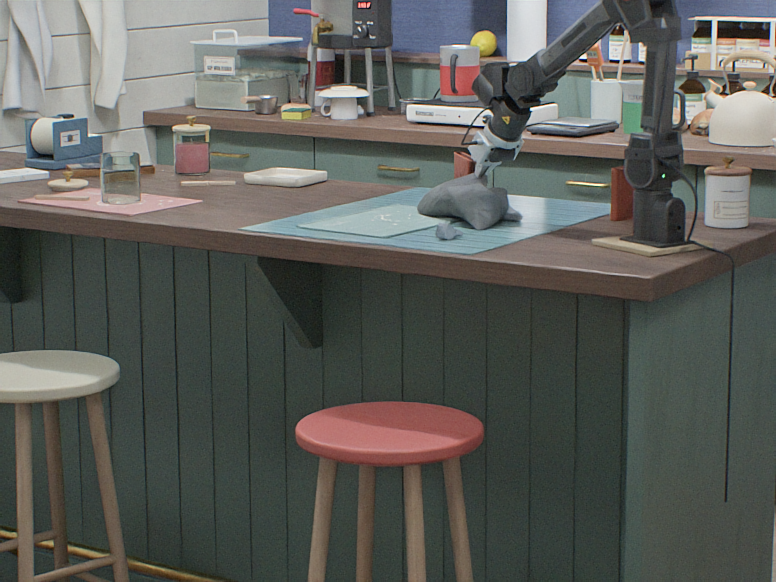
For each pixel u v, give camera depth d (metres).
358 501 3.239
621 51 5.164
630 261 2.978
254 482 3.713
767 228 3.278
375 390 3.512
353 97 5.217
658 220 3.055
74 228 3.488
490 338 3.353
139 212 3.475
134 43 5.415
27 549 3.407
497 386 3.362
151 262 3.765
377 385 3.507
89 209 3.510
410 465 2.994
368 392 3.522
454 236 3.204
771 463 3.410
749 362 3.270
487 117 4.929
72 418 3.960
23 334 3.998
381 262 3.119
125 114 5.414
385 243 3.140
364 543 3.250
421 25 5.626
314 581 3.091
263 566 3.737
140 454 3.869
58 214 3.505
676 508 3.070
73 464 3.981
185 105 5.623
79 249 3.867
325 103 5.227
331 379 3.565
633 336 2.916
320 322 3.543
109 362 3.529
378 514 3.557
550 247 3.106
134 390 3.849
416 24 5.635
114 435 3.901
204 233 3.318
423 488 3.489
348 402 3.551
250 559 3.749
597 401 3.254
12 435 4.068
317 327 3.536
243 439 3.710
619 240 3.112
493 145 3.292
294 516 3.671
